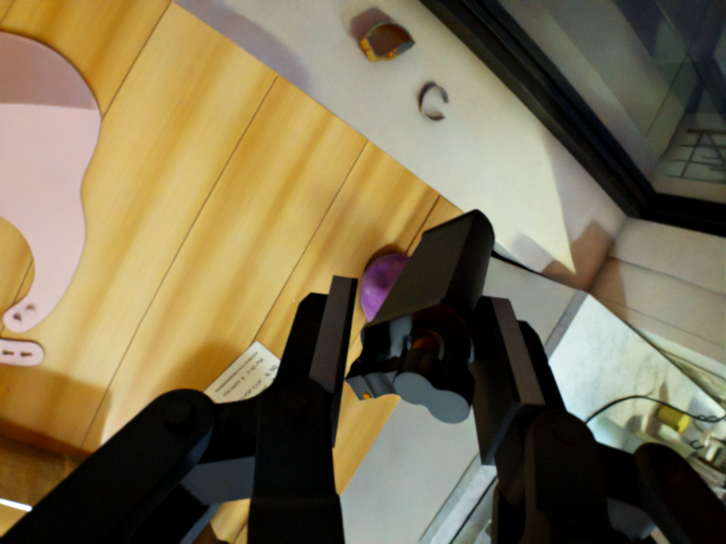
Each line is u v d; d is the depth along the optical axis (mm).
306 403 72
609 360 981
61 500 53
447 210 515
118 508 54
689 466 70
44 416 395
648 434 1176
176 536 69
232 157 403
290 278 460
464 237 147
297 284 465
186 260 412
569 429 73
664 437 1161
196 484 70
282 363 87
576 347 915
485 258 149
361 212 471
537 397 82
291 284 462
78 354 394
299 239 452
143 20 341
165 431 65
